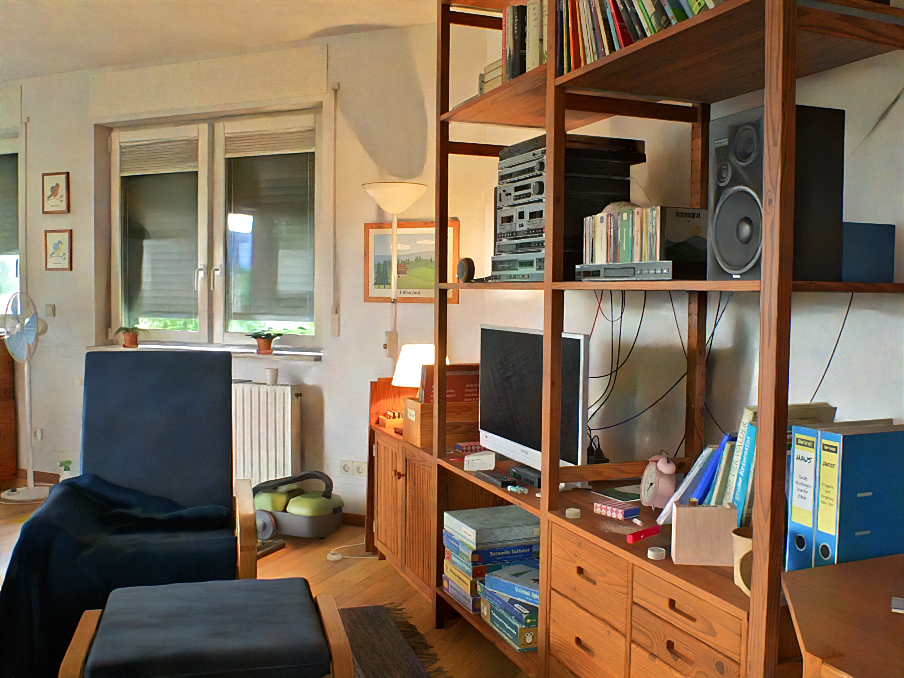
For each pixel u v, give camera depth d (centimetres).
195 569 267.0
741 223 179.6
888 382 204.0
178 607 224.3
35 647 246.5
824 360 222.9
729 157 181.3
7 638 248.9
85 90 521.7
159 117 501.7
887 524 173.2
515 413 286.8
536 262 258.1
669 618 184.9
